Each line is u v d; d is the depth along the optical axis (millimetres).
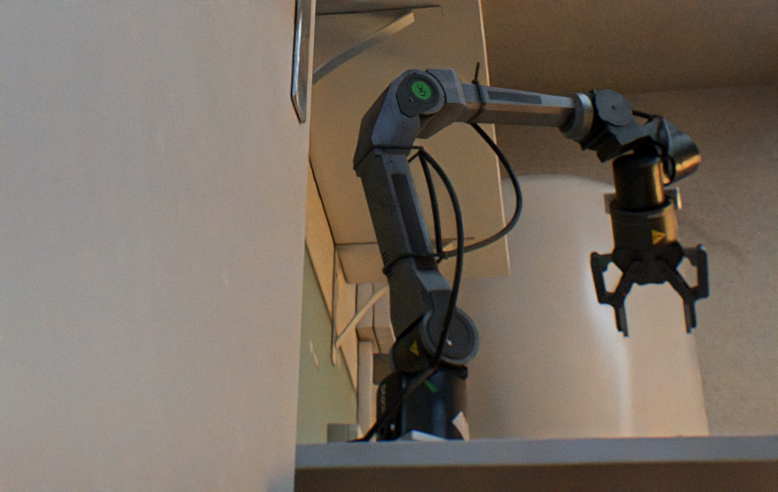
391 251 1434
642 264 1649
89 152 646
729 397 2977
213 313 832
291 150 1108
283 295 1028
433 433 1303
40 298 572
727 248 3193
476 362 2556
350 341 2219
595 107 1641
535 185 2723
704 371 3022
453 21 1675
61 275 597
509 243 2663
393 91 1515
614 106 1650
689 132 3402
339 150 1911
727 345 3049
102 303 644
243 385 886
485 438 2457
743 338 3053
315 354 1874
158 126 758
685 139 1663
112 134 681
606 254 1669
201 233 823
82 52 650
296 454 1246
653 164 1615
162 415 716
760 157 3324
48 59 606
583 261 2612
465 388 1352
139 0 746
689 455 1183
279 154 1062
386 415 1293
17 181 560
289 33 1147
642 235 1616
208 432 797
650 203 1618
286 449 989
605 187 2728
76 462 593
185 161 804
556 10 3261
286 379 1011
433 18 1668
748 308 3094
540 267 2611
